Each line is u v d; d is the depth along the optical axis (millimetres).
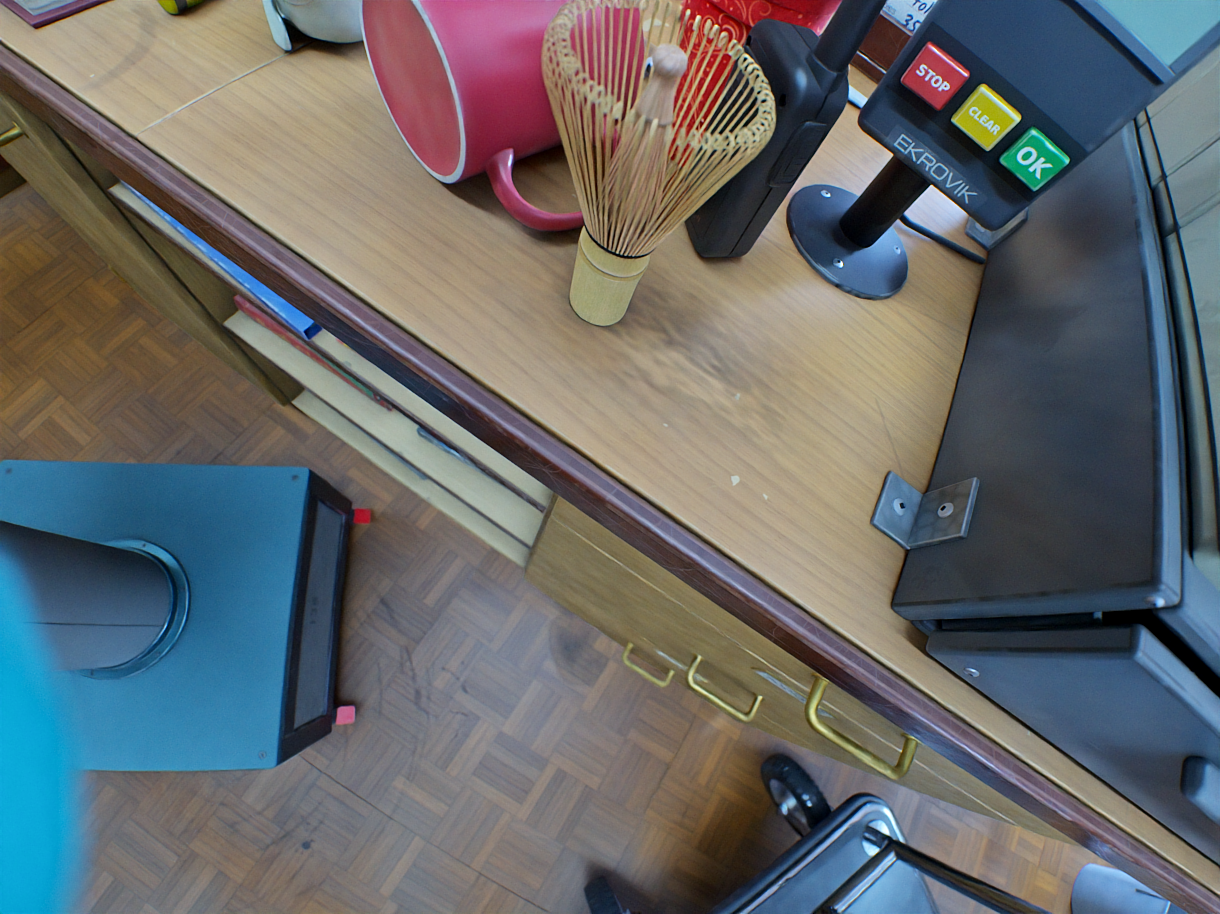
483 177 218
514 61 161
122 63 187
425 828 853
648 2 122
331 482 1012
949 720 192
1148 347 148
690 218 230
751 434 210
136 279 735
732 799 1018
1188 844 207
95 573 483
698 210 211
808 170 290
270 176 189
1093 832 195
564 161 235
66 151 387
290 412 1034
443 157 193
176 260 558
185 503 668
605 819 941
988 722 196
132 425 930
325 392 695
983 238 320
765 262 249
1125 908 1005
